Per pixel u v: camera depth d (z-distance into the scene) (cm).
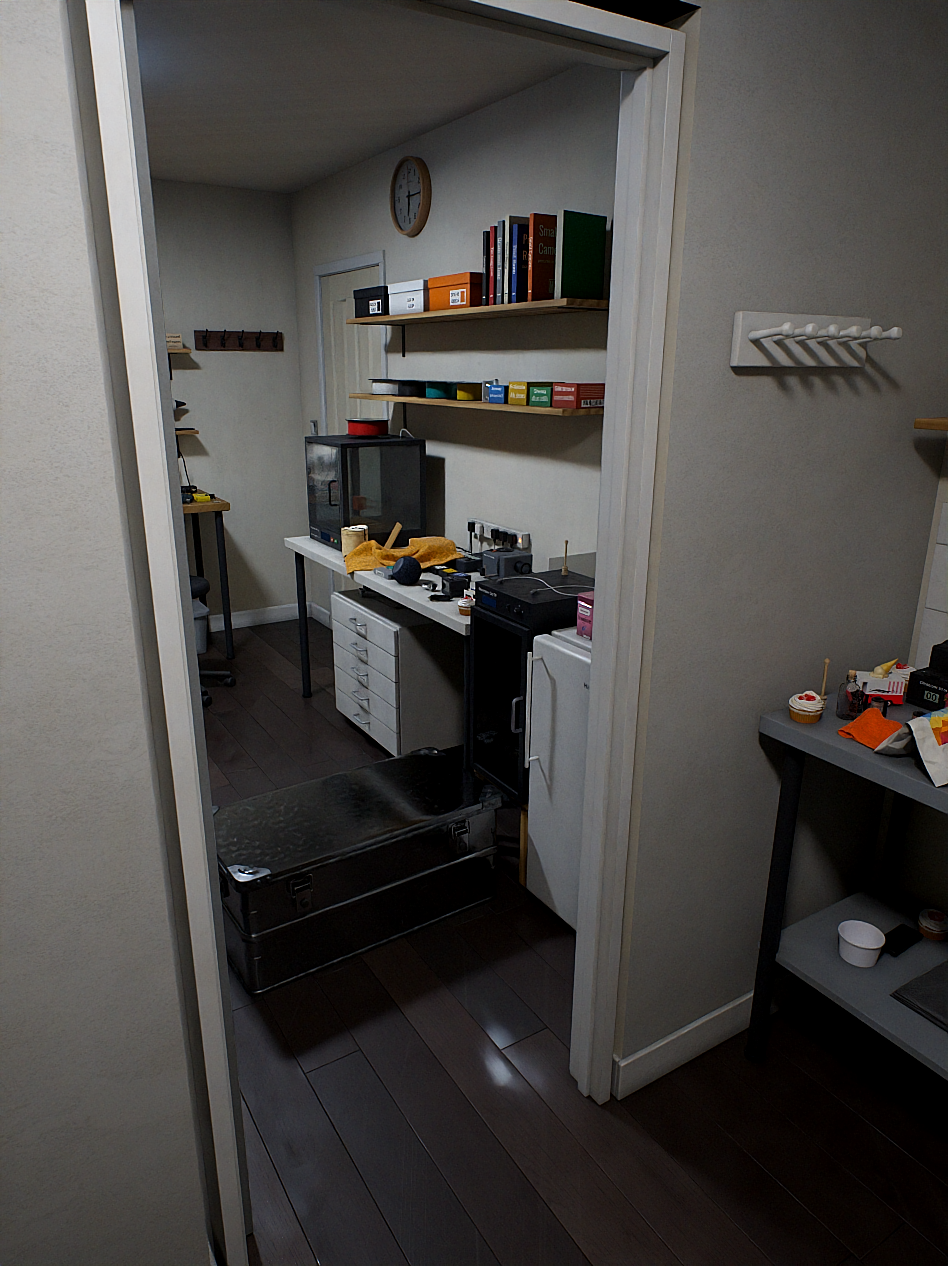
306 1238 158.9
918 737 149.0
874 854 222.7
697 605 161.4
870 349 168.2
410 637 326.0
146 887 117.5
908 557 194.5
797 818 198.9
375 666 342.3
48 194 90.6
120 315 97.4
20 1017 112.9
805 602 178.7
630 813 171.3
